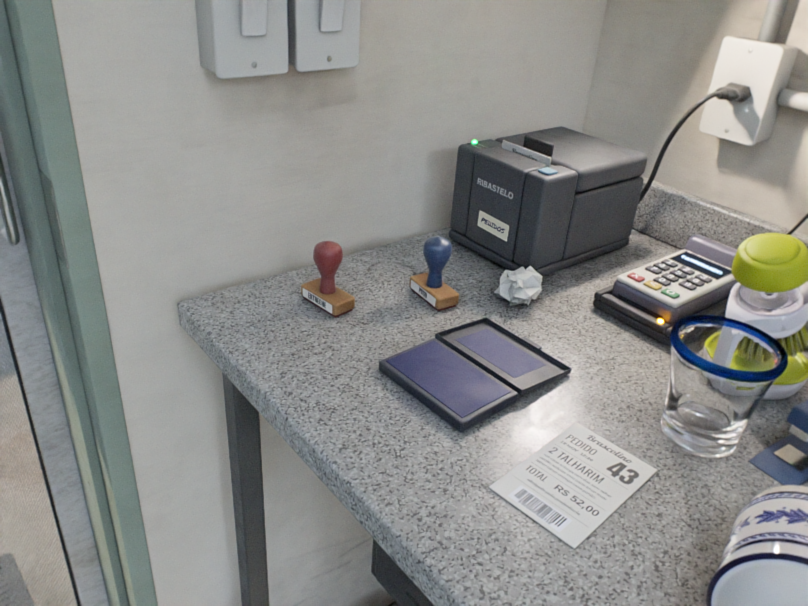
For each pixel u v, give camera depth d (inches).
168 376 31.90
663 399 24.77
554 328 28.56
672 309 27.69
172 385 32.25
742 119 33.68
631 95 40.02
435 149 36.25
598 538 19.04
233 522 38.76
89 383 29.81
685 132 38.03
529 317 29.21
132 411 31.49
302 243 33.44
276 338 26.66
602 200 32.52
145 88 25.80
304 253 33.78
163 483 34.42
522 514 19.63
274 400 23.39
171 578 37.59
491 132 38.33
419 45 32.77
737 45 32.94
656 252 35.75
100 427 30.66
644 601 17.37
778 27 32.48
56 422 34.92
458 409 22.82
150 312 29.91
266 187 30.86
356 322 28.02
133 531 34.32
